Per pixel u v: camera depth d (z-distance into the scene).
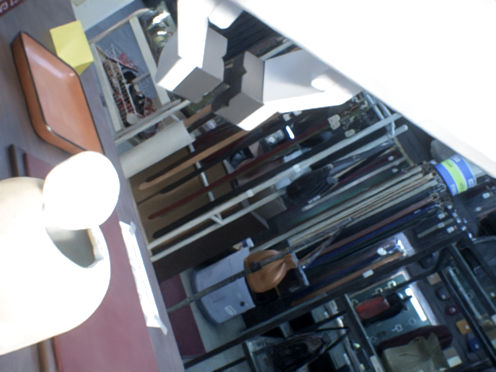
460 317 3.555
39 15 0.729
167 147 2.225
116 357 0.446
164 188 2.168
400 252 3.822
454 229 3.744
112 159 0.713
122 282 0.527
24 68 0.559
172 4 8.794
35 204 0.281
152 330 0.564
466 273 1.565
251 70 0.146
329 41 0.107
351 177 4.183
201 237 2.275
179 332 2.793
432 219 3.828
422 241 3.787
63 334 0.392
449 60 0.110
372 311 1.745
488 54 0.107
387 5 0.097
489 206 3.746
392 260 3.862
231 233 2.384
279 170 1.999
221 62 0.138
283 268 2.088
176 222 2.087
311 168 4.325
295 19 0.102
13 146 0.473
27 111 0.547
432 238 3.774
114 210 0.600
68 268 0.277
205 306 3.291
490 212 3.362
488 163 0.146
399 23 0.101
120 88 2.857
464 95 0.120
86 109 0.666
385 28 0.103
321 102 0.138
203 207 2.064
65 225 0.305
